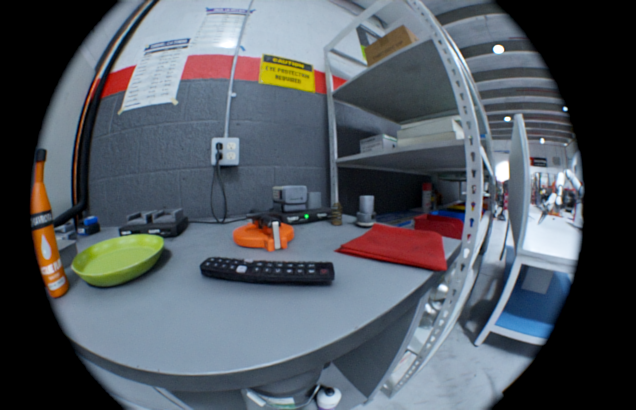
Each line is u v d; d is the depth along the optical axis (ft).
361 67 2.693
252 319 0.410
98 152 1.037
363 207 1.418
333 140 2.398
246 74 1.998
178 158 1.751
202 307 0.424
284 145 2.409
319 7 2.331
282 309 0.467
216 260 0.660
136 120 1.339
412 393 1.097
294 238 1.213
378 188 3.407
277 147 2.365
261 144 2.254
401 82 1.703
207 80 1.752
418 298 0.533
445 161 1.726
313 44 2.417
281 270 0.601
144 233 0.974
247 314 0.430
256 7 1.733
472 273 2.268
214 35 1.586
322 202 2.791
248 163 2.201
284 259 0.856
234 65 1.827
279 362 0.268
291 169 2.495
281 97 2.299
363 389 1.216
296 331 0.372
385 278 0.611
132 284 0.411
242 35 1.766
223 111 1.948
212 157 1.821
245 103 2.071
